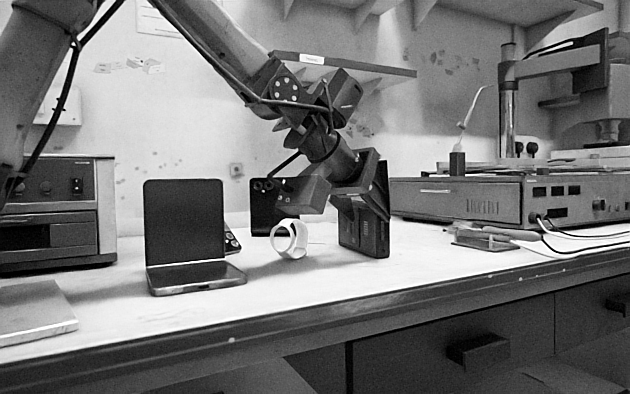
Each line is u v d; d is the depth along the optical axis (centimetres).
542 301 67.5
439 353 56.5
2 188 36.7
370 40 126.5
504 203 87.0
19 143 38.3
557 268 62.1
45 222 56.3
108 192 60.6
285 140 55.3
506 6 141.7
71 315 36.7
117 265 62.8
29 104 38.4
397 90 132.2
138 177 95.7
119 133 93.5
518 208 84.1
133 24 94.4
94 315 39.7
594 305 75.2
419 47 136.2
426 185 108.3
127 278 54.4
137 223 95.9
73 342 33.2
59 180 57.6
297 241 67.9
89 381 32.2
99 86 91.4
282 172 113.4
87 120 90.4
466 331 59.0
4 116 36.8
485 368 61.1
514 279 57.2
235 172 106.3
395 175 132.7
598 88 124.0
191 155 101.4
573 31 178.2
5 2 82.9
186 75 100.3
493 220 89.7
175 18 46.3
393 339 52.5
